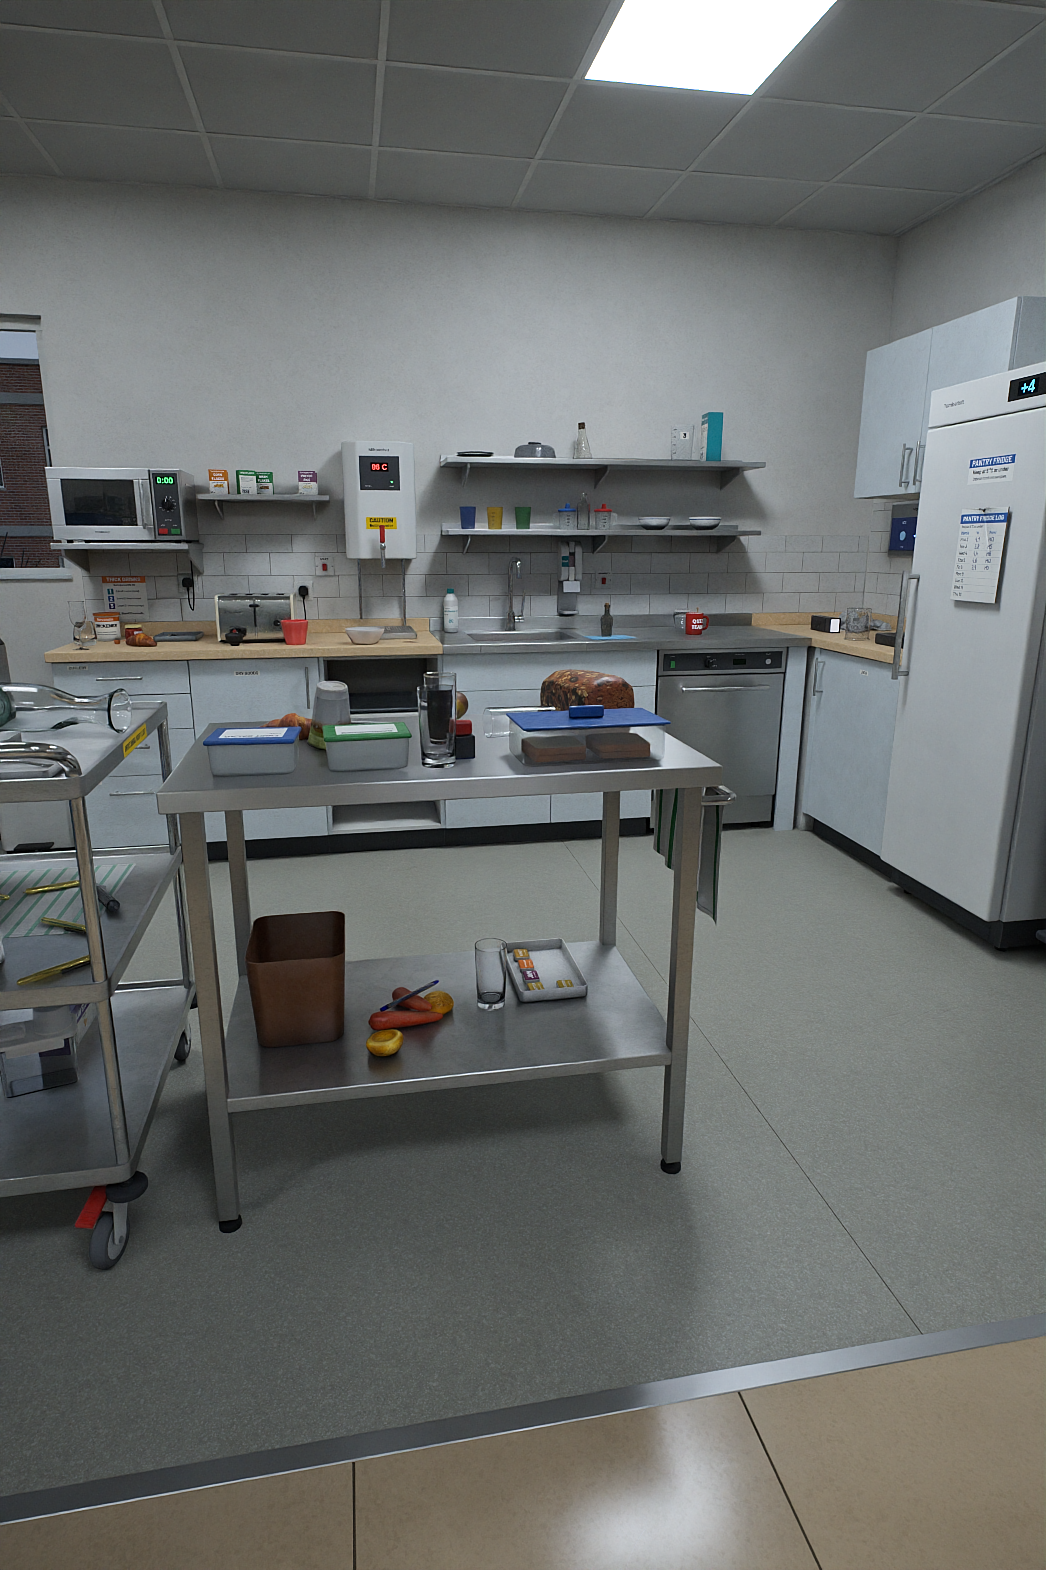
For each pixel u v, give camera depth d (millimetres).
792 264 4100
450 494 4073
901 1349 1472
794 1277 1619
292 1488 1257
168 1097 2144
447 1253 1673
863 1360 1452
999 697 2730
